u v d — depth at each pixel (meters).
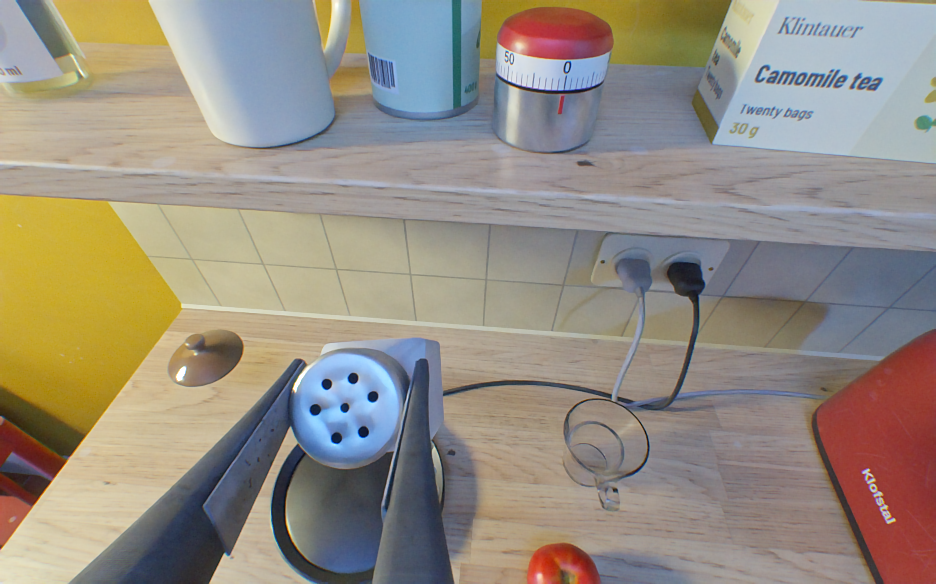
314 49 0.228
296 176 0.222
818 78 0.218
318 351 0.584
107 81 0.311
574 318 0.580
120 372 0.831
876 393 0.423
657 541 0.425
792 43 0.209
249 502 0.116
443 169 0.228
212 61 0.205
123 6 0.356
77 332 0.738
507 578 0.402
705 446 0.494
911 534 0.368
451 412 0.521
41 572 0.401
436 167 0.229
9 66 0.265
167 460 0.477
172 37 0.203
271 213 0.494
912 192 0.217
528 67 0.210
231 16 0.192
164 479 0.462
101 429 0.501
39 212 0.538
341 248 0.524
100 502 0.445
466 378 0.556
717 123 0.247
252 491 0.117
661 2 0.321
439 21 0.232
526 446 0.492
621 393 0.543
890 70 0.210
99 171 0.228
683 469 0.475
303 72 0.225
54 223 0.550
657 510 0.445
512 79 0.219
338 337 0.601
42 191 0.242
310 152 0.240
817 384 0.555
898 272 0.475
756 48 0.214
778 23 0.205
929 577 0.350
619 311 0.562
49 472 0.663
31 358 0.822
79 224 0.547
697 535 0.429
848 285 0.495
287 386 0.140
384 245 0.514
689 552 0.418
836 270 0.480
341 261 0.541
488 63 0.348
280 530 0.411
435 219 0.232
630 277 0.461
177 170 0.225
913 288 0.489
